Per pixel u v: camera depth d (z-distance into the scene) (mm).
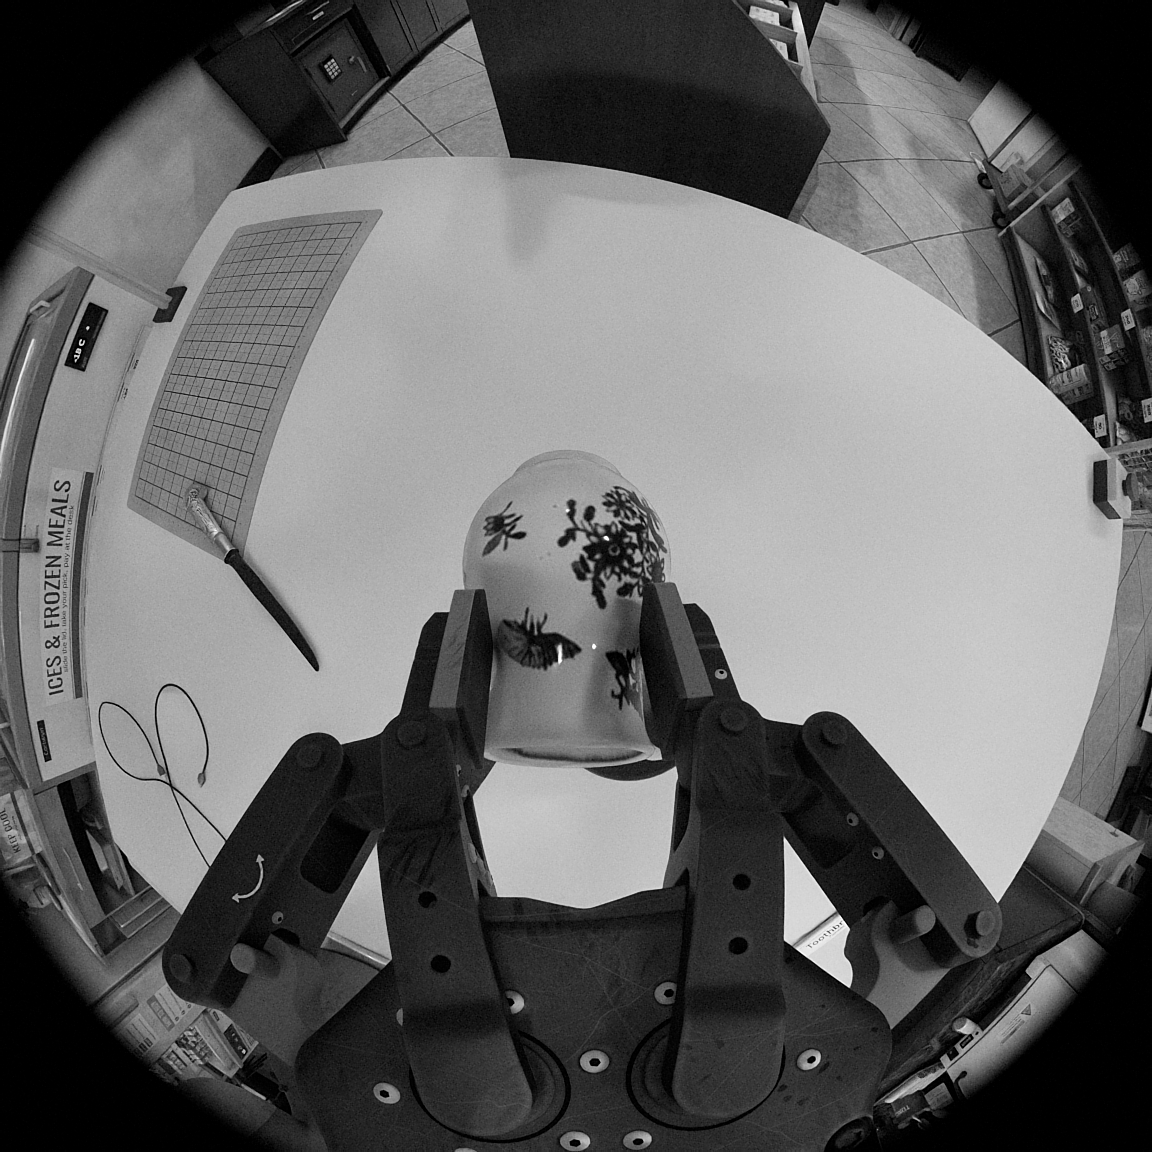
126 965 568
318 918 56
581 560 112
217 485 407
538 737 97
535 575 113
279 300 397
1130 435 560
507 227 381
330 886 62
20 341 395
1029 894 446
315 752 65
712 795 63
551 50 261
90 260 212
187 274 411
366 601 400
